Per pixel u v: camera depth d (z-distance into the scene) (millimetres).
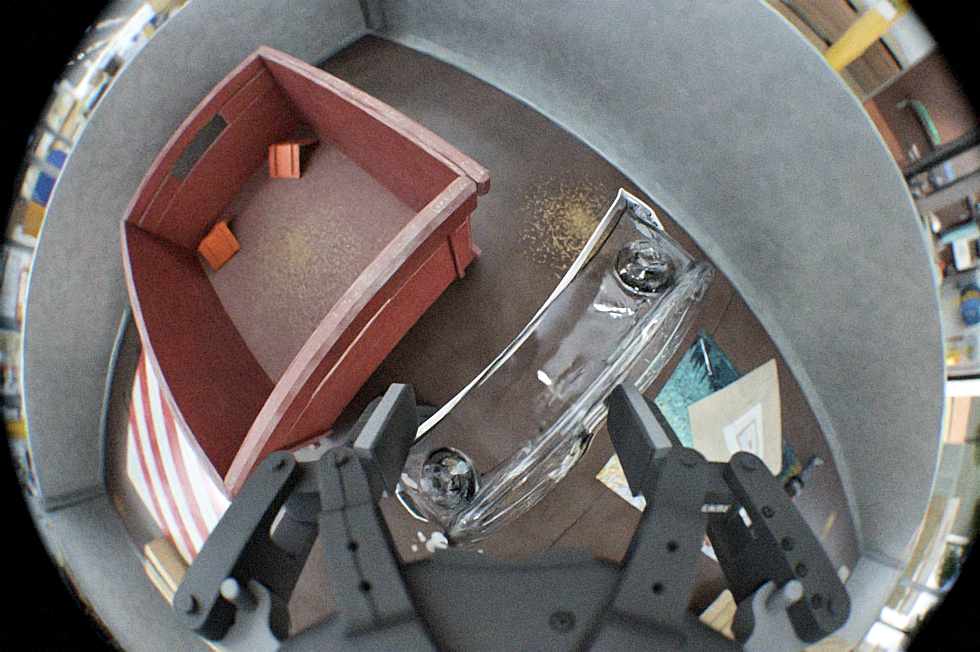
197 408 149
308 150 319
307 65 166
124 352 254
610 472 317
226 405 186
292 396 143
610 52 233
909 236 89
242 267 295
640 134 314
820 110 113
